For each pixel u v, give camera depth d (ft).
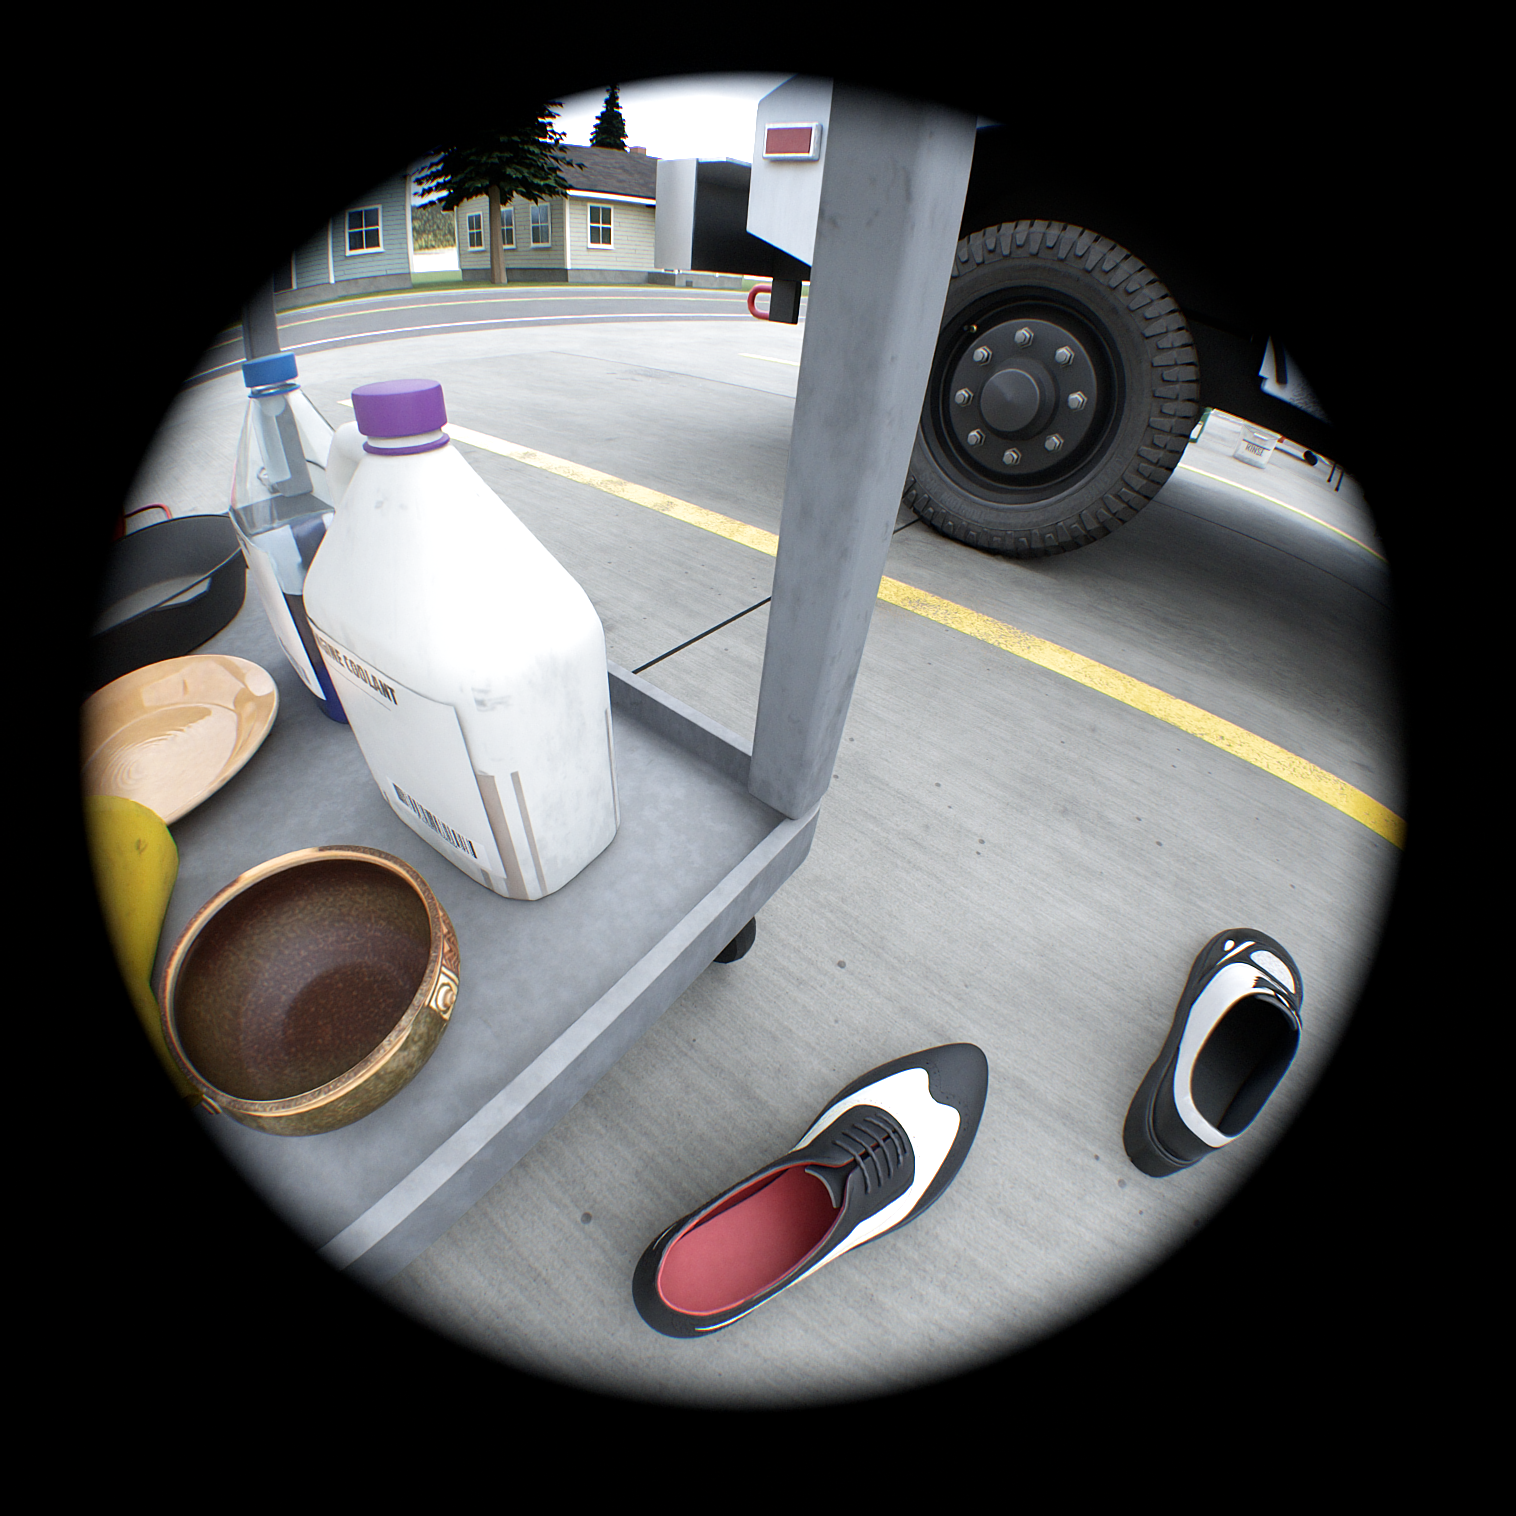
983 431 4.110
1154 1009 1.682
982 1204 1.269
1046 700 2.944
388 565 0.852
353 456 0.924
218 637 1.906
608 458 5.507
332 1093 0.713
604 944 1.189
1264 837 2.302
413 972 1.051
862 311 0.701
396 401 0.777
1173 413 3.173
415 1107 0.912
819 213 0.667
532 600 0.928
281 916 1.013
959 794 2.357
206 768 1.392
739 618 3.306
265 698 1.513
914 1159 1.186
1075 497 3.815
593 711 1.094
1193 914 1.971
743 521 4.474
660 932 1.222
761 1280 1.072
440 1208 0.762
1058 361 3.491
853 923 1.858
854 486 0.832
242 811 1.340
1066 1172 1.324
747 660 2.980
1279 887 2.089
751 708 2.675
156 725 1.489
